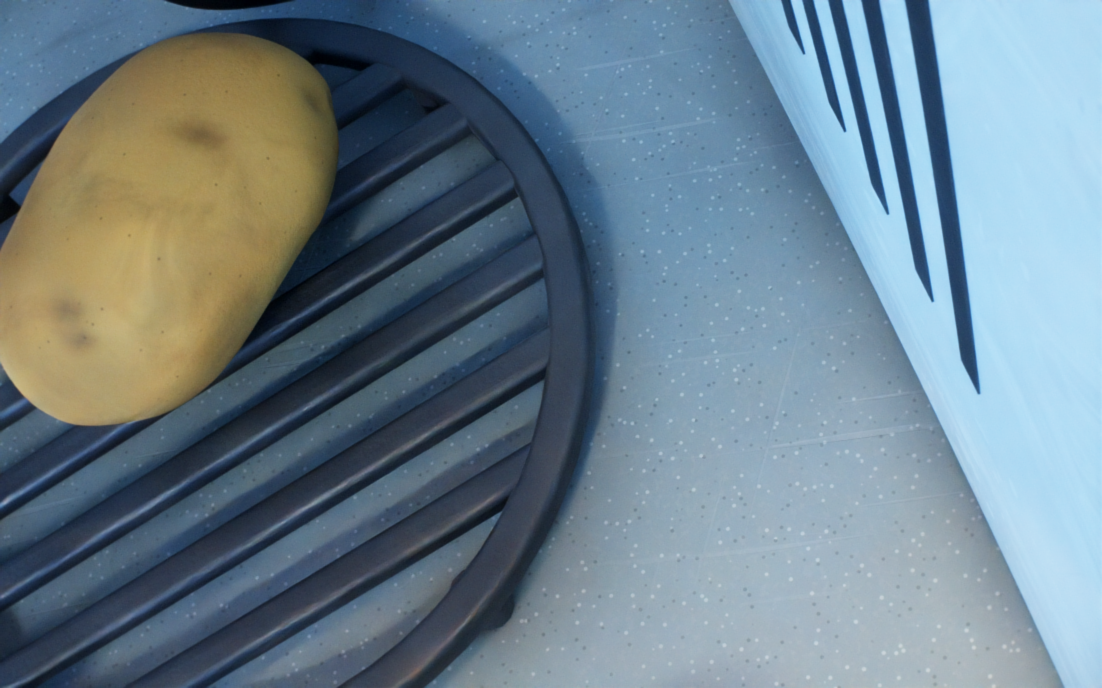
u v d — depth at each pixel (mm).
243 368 388
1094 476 174
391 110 404
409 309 382
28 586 363
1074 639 252
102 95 344
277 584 365
